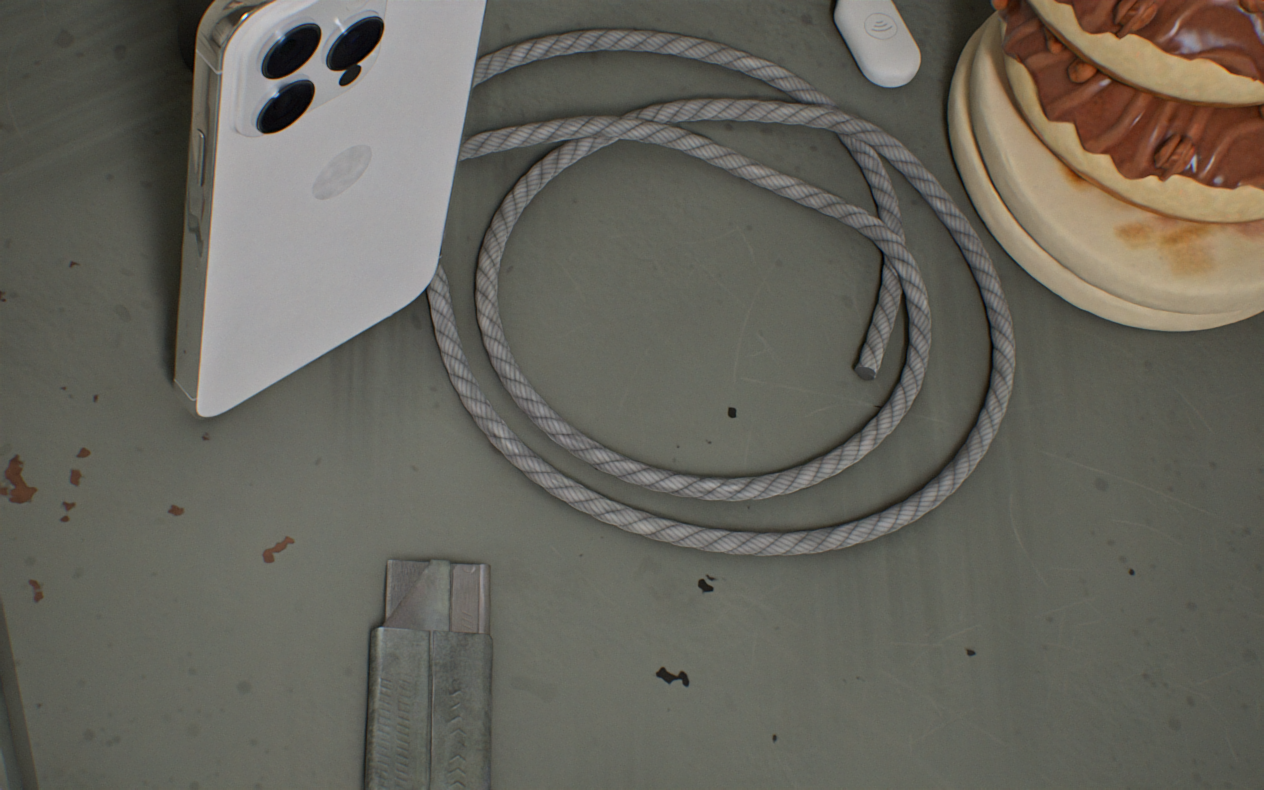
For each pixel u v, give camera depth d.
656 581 0.708
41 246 0.735
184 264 0.663
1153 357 0.763
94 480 0.702
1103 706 0.706
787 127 0.787
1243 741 0.707
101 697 0.672
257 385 0.716
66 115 0.757
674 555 0.712
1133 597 0.724
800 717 0.694
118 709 0.671
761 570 0.713
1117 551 0.730
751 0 0.809
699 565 0.712
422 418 0.723
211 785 0.664
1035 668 0.709
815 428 0.737
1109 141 0.738
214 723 0.673
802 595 0.711
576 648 0.695
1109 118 0.737
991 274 0.763
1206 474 0.746
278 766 0.669
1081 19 0.721
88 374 0.717
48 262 0.732
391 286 0.725
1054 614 0.718
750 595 0.709
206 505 0.702
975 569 0.722
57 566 0.688
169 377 0.720
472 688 0.680
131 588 0.688
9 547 0.689
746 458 0.730
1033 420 0.747
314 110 0.637
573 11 0.798
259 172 0.641
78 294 0.729
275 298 0.689
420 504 0.710
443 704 0.677
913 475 0.734
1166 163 0.732
